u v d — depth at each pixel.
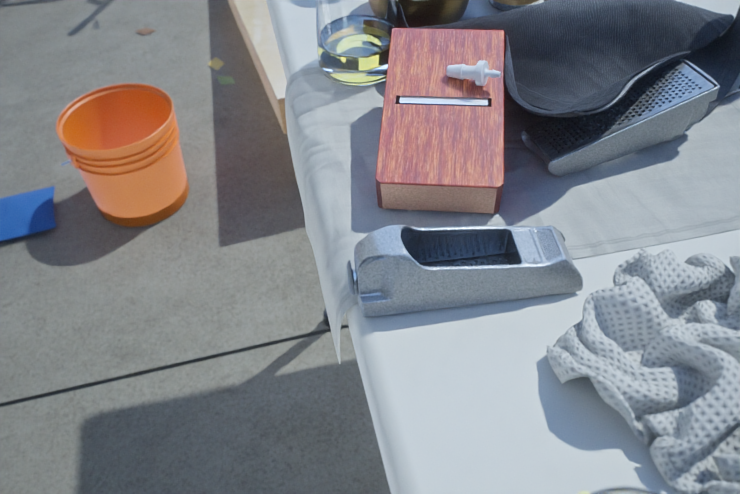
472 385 0.433
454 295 0.465
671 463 0.377
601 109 0.506
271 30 1.769
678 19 0.635
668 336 0.406
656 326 0.432
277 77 1.520
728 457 0.366
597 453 0.399
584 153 0.543
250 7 1.938
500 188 0.507
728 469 0.367
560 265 0.462
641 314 0.429
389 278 0.453
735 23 0.661
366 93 0.653
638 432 0.395
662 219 0.524
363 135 0.609
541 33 0.646
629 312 0.429
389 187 0.514
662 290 0.447
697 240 0.509
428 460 0.400
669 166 0.565
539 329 0.460
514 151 0.586
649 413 0.404
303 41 0.723
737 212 0.526
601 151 0.550
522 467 0.395
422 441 0.408
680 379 0.401
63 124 1.528
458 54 0.569
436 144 0.524
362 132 0.612
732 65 0.647
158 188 1.564
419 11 0.691
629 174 0.560
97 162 1.469
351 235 0.525
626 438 0.405
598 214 0.531
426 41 0.578
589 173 0.563
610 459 0.396
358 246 0.458
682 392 0.402
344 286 0.498
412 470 0.397
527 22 0.650
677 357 0.411
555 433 0.408
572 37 0.642
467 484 0.389
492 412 0.420
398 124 0.536
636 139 0.555
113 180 1.505
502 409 0.421
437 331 0.462
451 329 0.463
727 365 0.379
